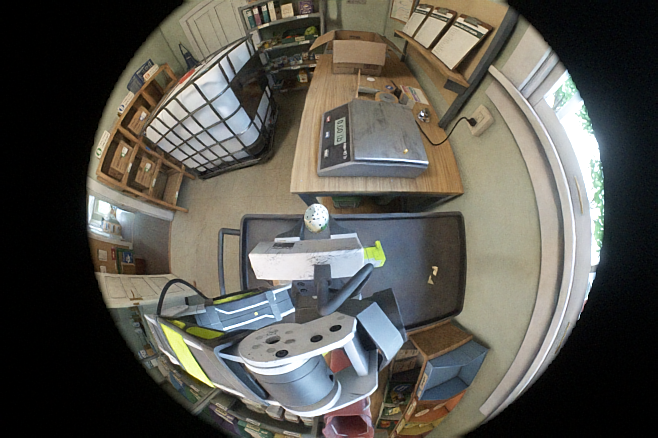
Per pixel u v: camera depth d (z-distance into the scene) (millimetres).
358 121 444
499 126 281
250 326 169
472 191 485
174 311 75
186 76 399
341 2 555
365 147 417
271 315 213
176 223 1240
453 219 502
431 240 481
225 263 1181
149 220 1186
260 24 567
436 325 463
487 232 393
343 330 71
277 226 482
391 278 448
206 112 621
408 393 309
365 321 82
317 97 622
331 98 620
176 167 1032
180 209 1152
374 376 63
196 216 1288
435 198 661
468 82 312
